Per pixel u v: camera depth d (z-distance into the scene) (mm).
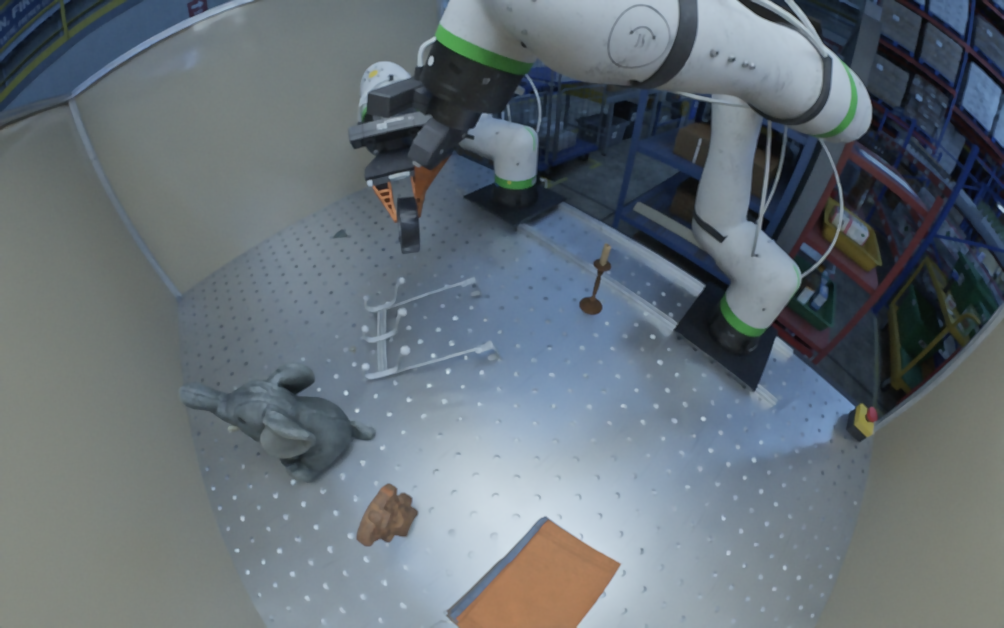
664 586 398
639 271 889
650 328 759
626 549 451
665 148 1297
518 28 165
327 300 821
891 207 2455
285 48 674
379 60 919
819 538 382
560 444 586
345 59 836
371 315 800
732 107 414
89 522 129
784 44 154
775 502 466
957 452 168
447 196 1144
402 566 436
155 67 404
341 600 381
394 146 467
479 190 1117
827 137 251
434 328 762
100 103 316
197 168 695
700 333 714
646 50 142
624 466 552
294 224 1074
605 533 473
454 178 1235
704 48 142
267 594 358
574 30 130
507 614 378
